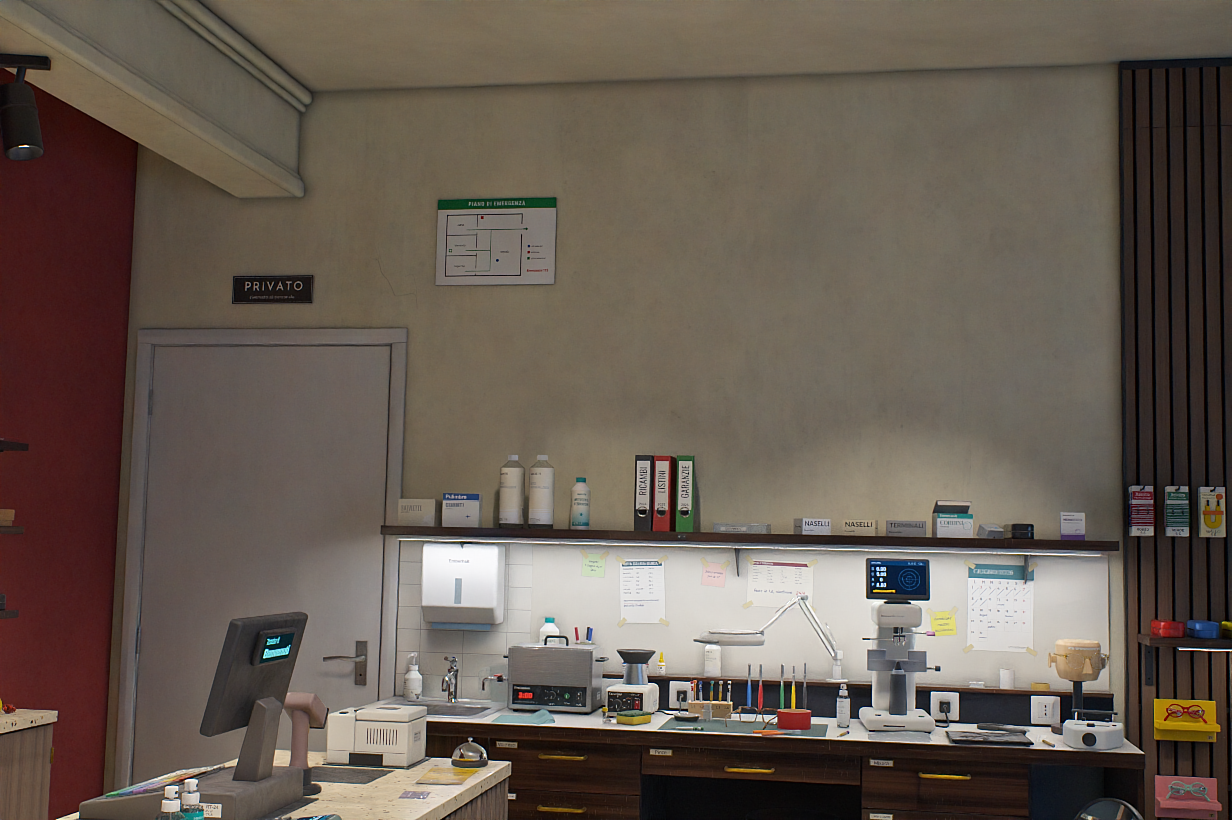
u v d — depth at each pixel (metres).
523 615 4.765
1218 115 4.524
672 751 4.074
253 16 4.353
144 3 3.989
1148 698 4.380
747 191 4.776
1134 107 4.572
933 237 4.654
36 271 4.561
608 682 4.606
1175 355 4.460
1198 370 4.443
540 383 4.840
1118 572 4.458
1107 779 4.332
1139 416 4.462
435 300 4.933
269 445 4.993
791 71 4.746
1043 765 4.432
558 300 4.856
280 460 4.980
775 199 4.757
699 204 4.801
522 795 4.137
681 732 4.057
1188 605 4.385
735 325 4.742
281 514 4.961
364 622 4.873
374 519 4.901
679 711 4.471
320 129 5.067
